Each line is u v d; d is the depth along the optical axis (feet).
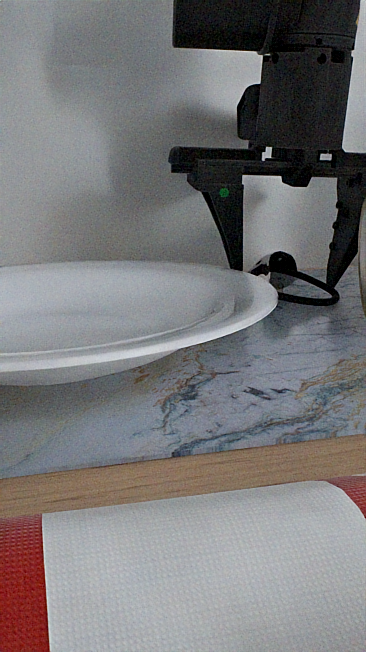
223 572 0.393
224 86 1.659
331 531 0.421
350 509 0.439
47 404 0.807
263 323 1.181
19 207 1.627
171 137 1.663
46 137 1.598
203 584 0.387
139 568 0.393
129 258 1.721
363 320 1.179
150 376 0.902
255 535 0.415
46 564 0.394
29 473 0.632
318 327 1.140
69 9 1.536
